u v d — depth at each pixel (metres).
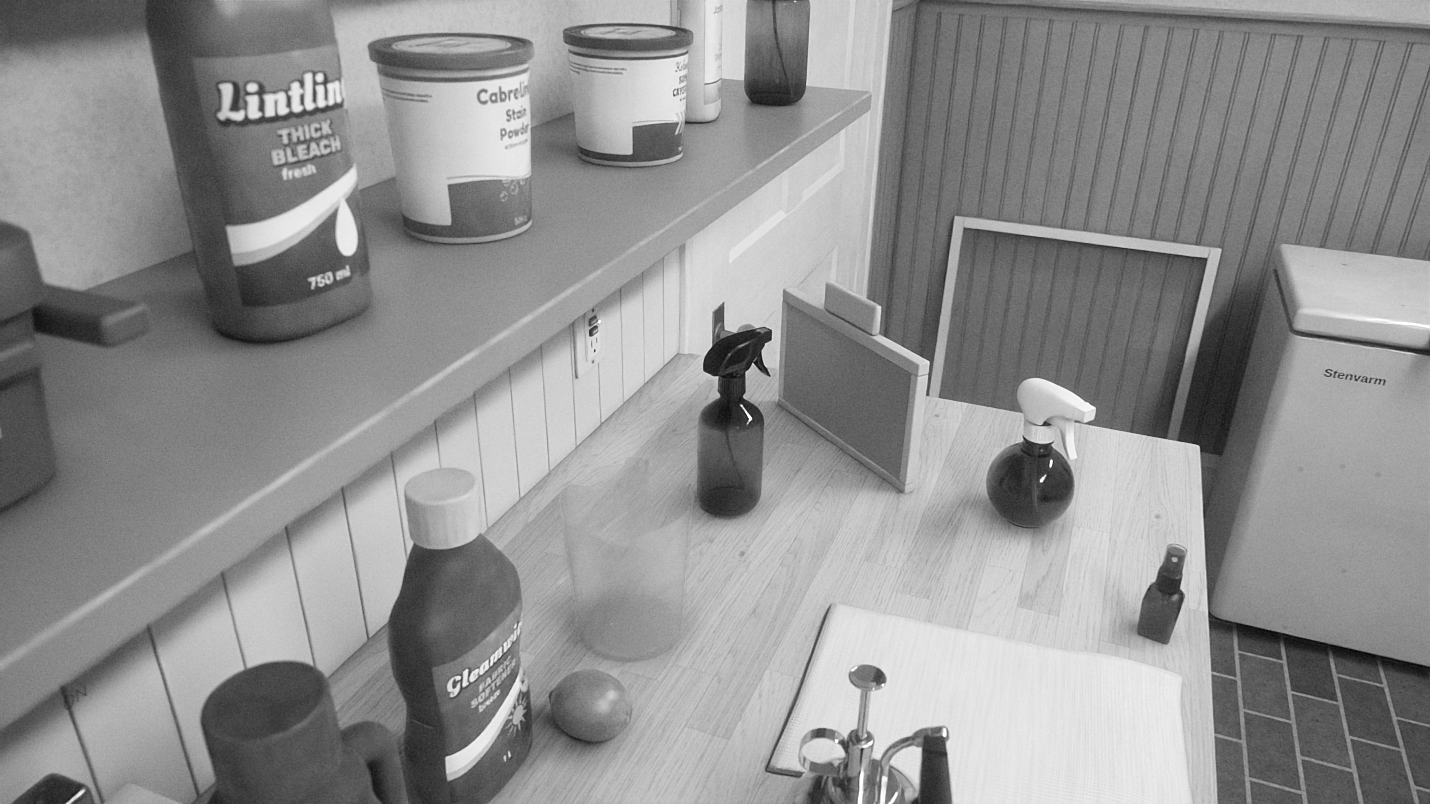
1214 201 2.634
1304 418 2.220
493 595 0.729
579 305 0.658
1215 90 2.530
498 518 1.130
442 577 0.695
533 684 0.904
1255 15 2.420
